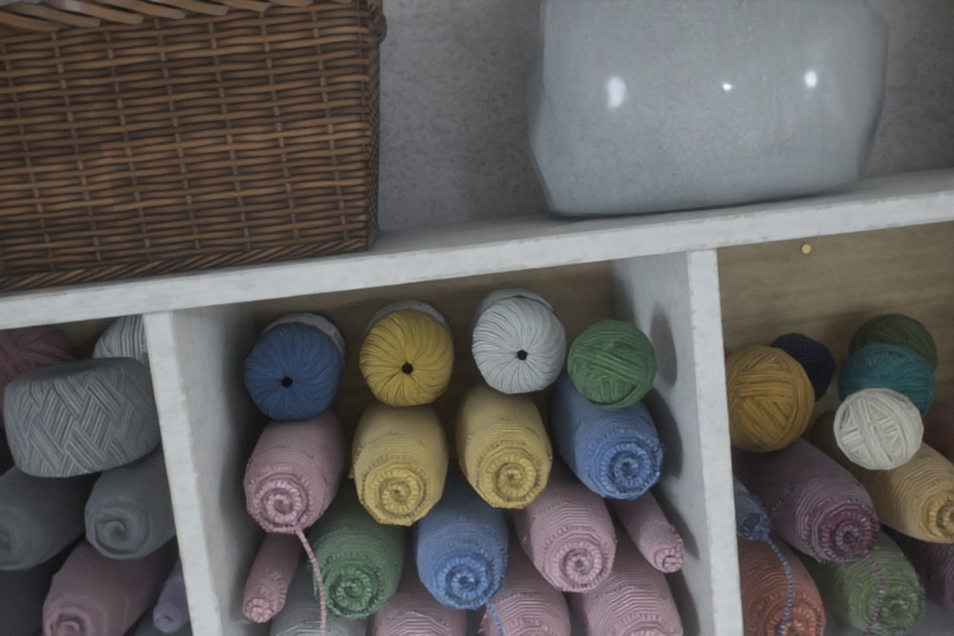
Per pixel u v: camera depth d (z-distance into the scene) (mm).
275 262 626
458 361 870
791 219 598
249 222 621
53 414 623
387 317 723
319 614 700
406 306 750
